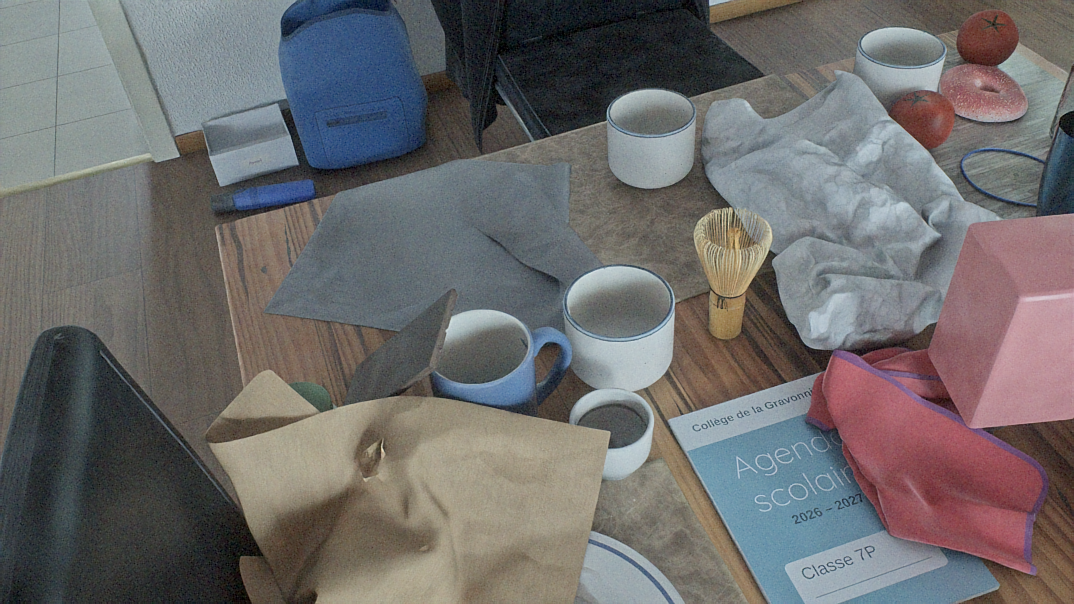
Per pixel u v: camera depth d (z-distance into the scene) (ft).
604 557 2.144
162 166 8.083
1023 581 2.106
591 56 5.839
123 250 7.278
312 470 2.178
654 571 2.104
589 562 2.141
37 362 1.827
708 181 3.244
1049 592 2.083
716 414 2.491
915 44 3.448
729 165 3.121
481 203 3.235
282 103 8.244
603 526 2.280
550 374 2.507
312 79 7.182
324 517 2.215
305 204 3.325
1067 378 2.081
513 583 2.101
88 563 1.635
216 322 6.608
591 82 5.619
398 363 2.363
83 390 1.827
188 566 1.951
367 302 2.926
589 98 5.470
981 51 3.547
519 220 3.142
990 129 3.345
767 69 8.510
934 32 8.769
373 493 2.178
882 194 2.792
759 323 2.742
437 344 2.205
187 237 7.338
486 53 5.892
